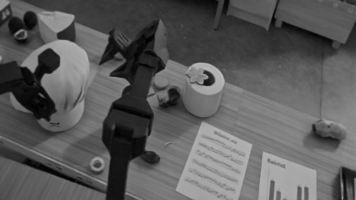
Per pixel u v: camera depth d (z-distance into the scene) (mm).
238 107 1546
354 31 3800
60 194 1150
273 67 3238
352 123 2964
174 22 3409
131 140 769
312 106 3012
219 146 1402
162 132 1401
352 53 3556
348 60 3477
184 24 3414
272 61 3287
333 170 1420
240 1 3486
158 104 1485
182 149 1368
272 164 1389
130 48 1071
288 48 3442
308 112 2961
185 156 1350
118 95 1480
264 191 1310
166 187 1259
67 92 1218
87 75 1295
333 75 3303
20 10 1704
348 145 1513
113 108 855
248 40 3420
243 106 1554
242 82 3055
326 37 3653
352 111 3051
